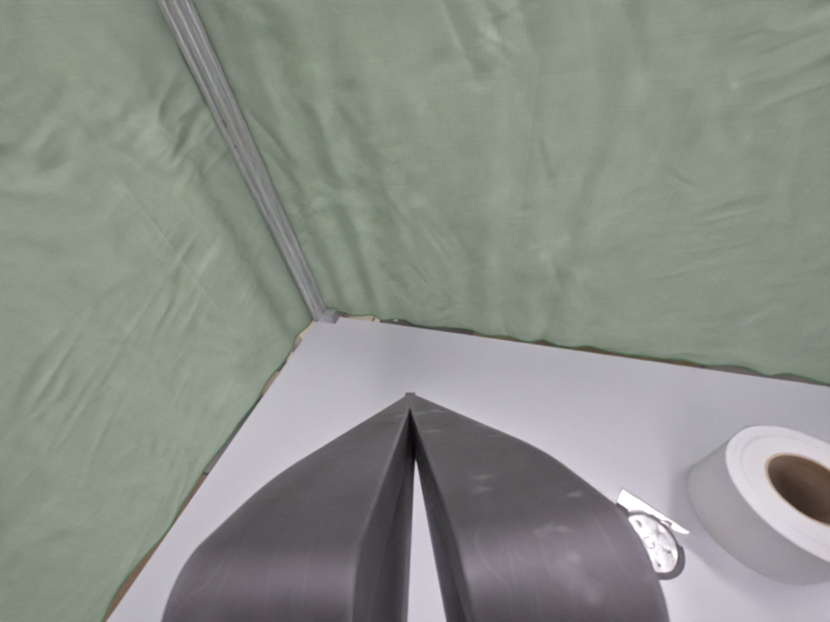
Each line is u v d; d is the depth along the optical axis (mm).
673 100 371
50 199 353
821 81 327
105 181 397
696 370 610
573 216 495
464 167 489
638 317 582
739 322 532
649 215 462
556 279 583
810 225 411
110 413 435
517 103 413
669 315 563
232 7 428
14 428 349
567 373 638
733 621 381
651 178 431
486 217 529
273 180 607
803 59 319
